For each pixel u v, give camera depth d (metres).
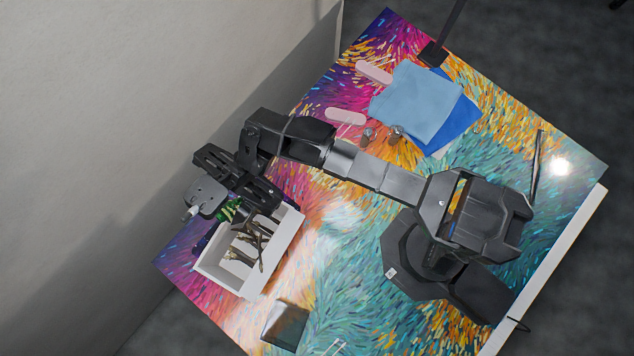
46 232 0.775
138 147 0.838
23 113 0.558
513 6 2.118
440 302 0.925
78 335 1.238
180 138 0.955
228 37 0.842
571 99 1.995
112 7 0.563
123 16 0.588
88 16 0.542
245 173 0.626
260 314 0.916
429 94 1.017
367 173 0.554
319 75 1.478
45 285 0.896
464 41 2.067
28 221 0.712
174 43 0.717
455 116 1.010
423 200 0.535
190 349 1.712
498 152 1.011
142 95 0.740
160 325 1.734
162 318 1.741
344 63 1.066
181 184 1.128
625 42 2.071
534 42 2.068
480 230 0.521
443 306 0.923
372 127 1.024
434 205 0.532
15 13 0.462
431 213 0.530
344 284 0.933
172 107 0.844
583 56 2.051
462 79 1.058
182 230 0.960
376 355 0.897
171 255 0.946
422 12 2.106
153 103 0.782
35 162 0.635
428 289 0.922
